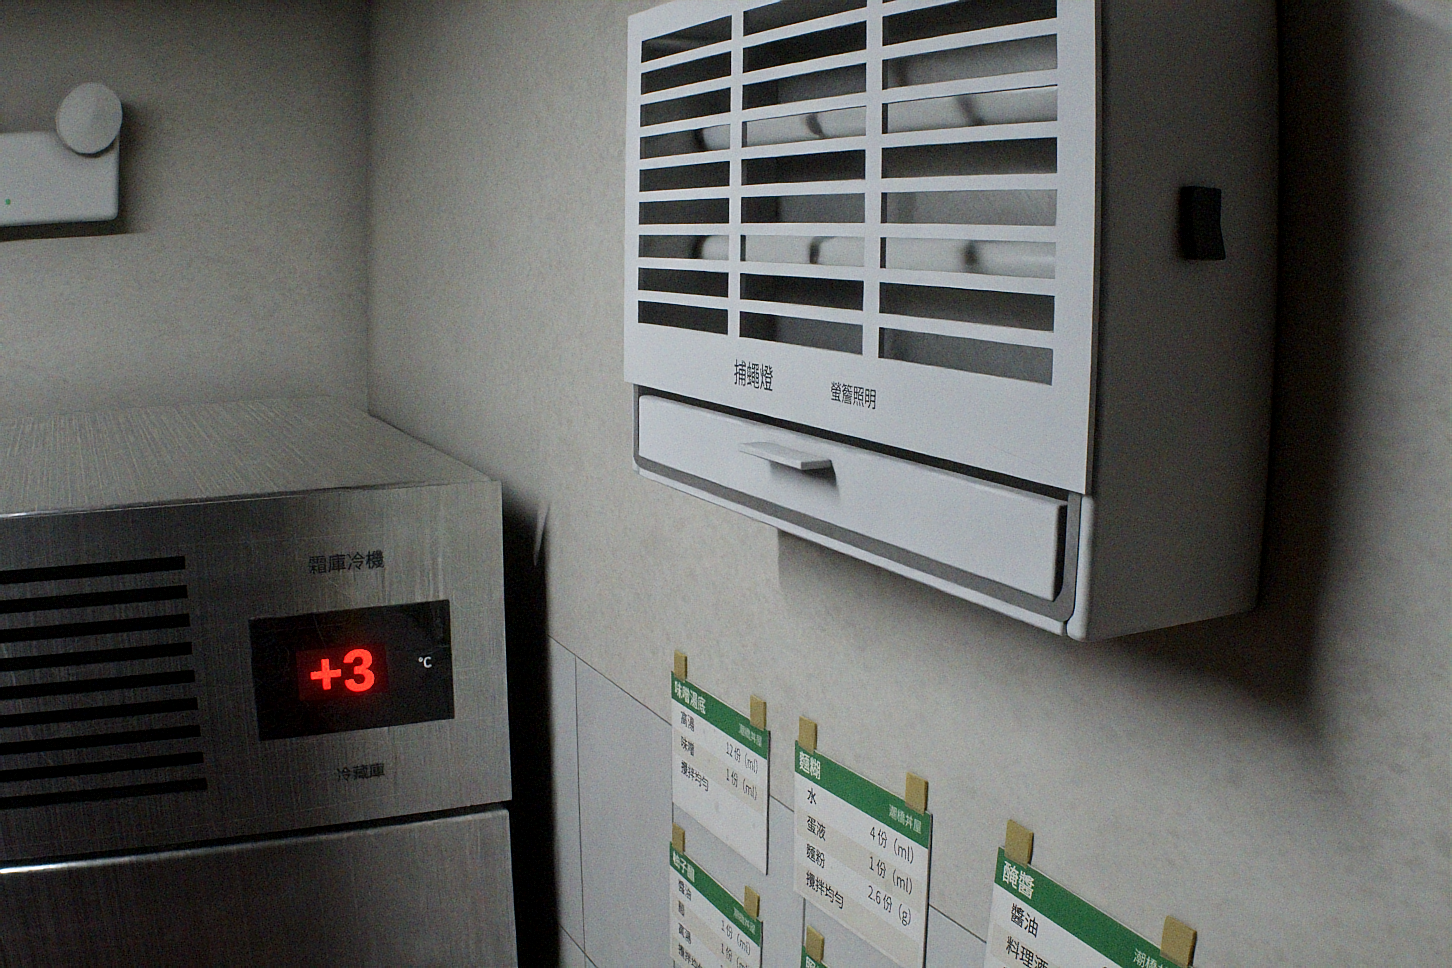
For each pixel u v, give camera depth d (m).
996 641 0.691
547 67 1.192
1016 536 0.514
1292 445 0.512
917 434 0.563
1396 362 0.463
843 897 0.836
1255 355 0.506
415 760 1.212
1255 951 0.537
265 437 1.461
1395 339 0.462
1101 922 0.624
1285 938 0.522
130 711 1.106
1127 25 0.453
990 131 0.504
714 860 1.002
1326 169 0.482
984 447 0.524
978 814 0.712
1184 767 0.575
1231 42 0.478
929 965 0.760
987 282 0.514
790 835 0.896
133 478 1.201
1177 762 0.579
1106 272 0.465
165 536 1.078
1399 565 0.468
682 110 0.798
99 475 1.215
